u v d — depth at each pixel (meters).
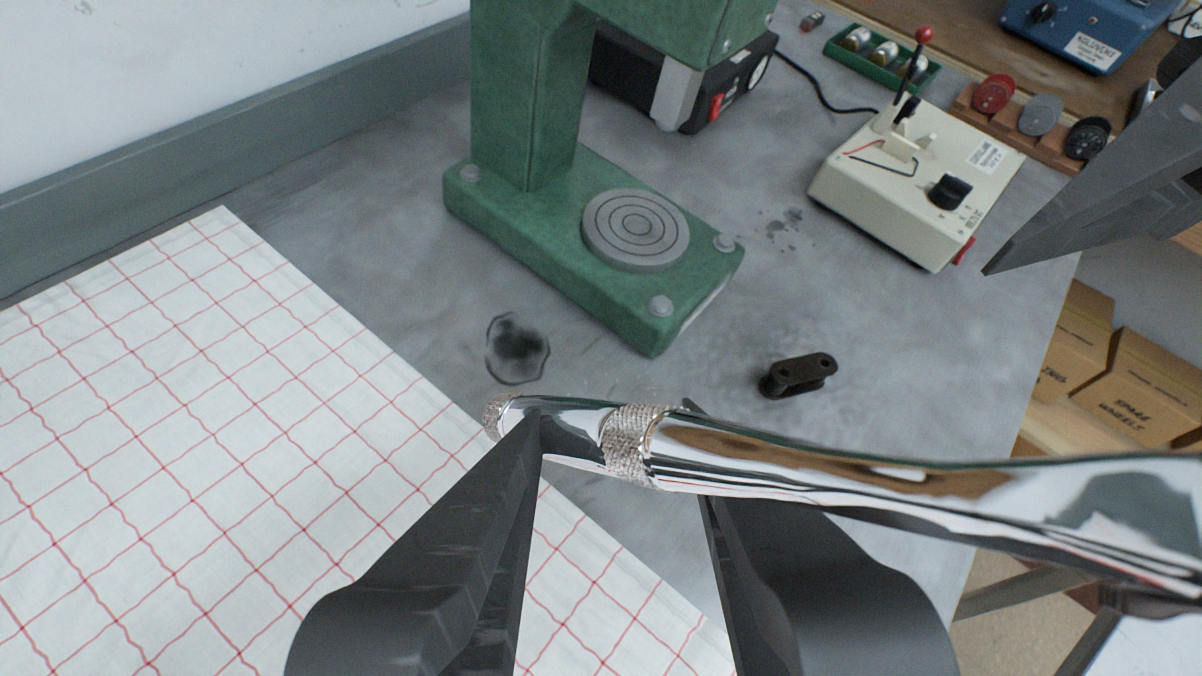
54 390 0.414
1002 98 0.797
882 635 0.076
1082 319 1.339
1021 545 0.058
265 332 0.465
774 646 0.087
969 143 0.683
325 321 0.480
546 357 0.492
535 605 0.380
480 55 0.469
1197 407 1.289
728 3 0.324
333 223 0.543
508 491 0.121
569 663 0.363
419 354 0.476
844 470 0.076
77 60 0.415
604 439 0.121
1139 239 1.473
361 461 0.417
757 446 0.090
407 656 0.080
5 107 0.399
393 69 0.611
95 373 0.425
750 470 0.089
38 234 0.442
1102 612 0.582
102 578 0.352
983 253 0.662
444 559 0.103
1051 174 0.781
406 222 0.558
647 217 0.527
